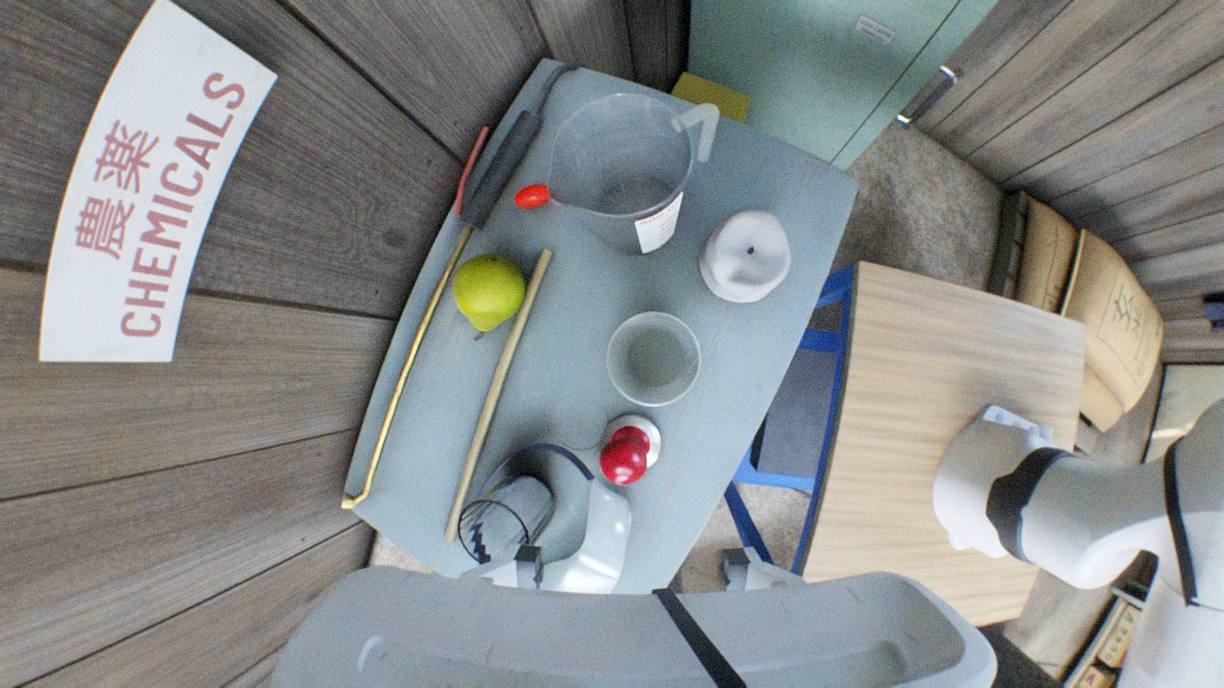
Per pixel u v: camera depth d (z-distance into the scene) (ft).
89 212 0.260
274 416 0.969
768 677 0.254
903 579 0.344
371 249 1.151
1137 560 2.997
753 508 3.947
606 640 0.304
